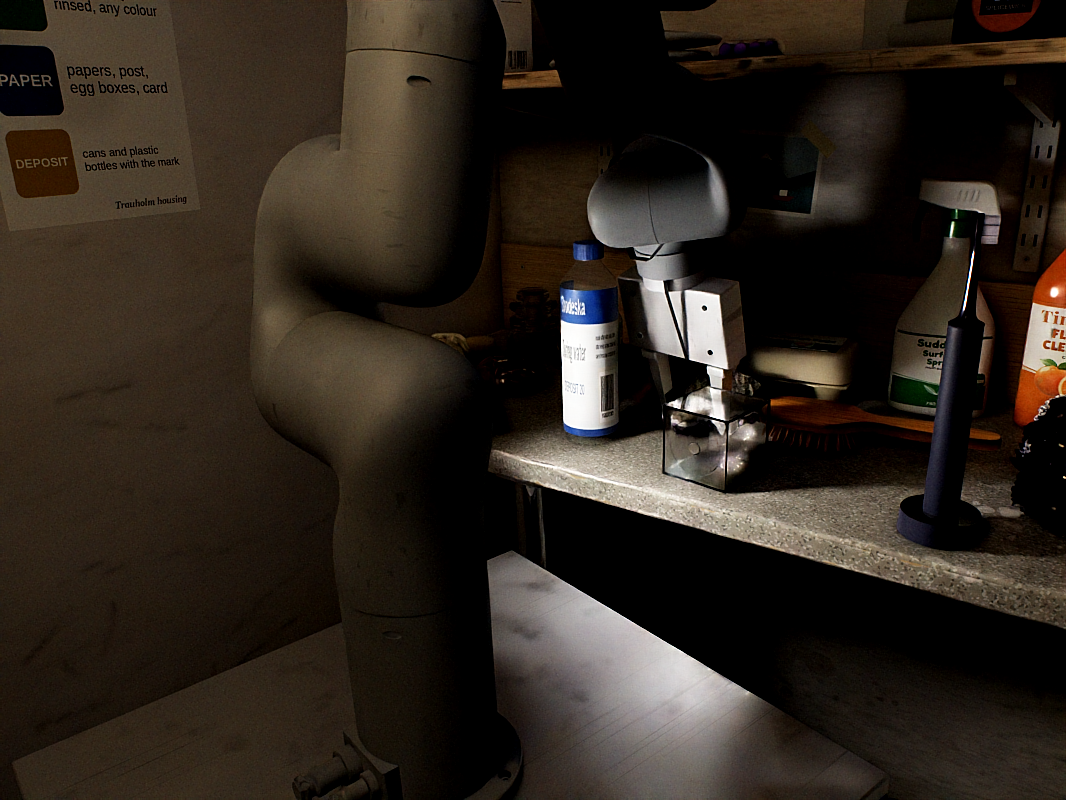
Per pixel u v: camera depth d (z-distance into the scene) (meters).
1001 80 0.961
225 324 1.051
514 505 1.386
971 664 1.190
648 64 0.635
